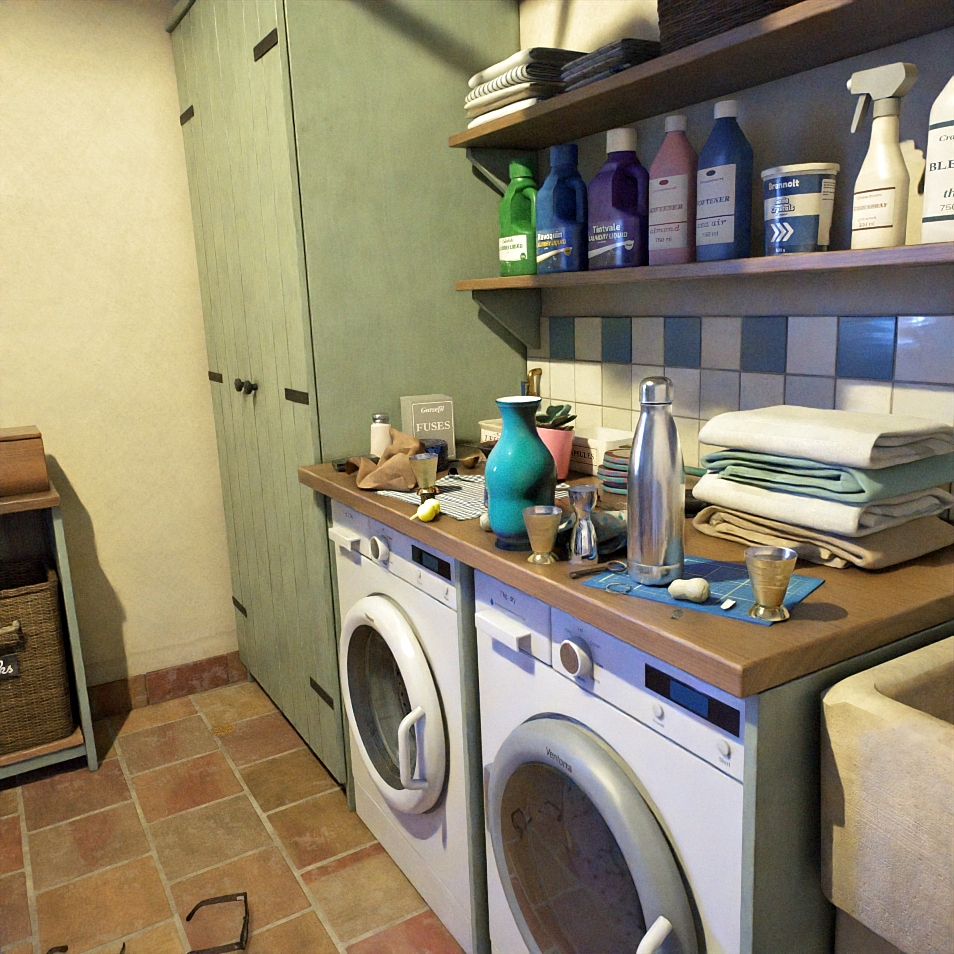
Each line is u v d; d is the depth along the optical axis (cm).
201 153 237.3
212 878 191.1
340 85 182.3
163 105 250.2
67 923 179.4
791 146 143.0
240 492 255.0
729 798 94.8
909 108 125.2
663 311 174.3
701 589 96.3
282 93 176.9
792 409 128.7
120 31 241.7
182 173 255.8
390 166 191.0
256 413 227.9
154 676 274.6
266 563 240.6
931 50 121.4
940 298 125.0
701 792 98.6
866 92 115.8
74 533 256.3
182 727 259.9
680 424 173.3
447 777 161.5
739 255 137.9
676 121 145.3
